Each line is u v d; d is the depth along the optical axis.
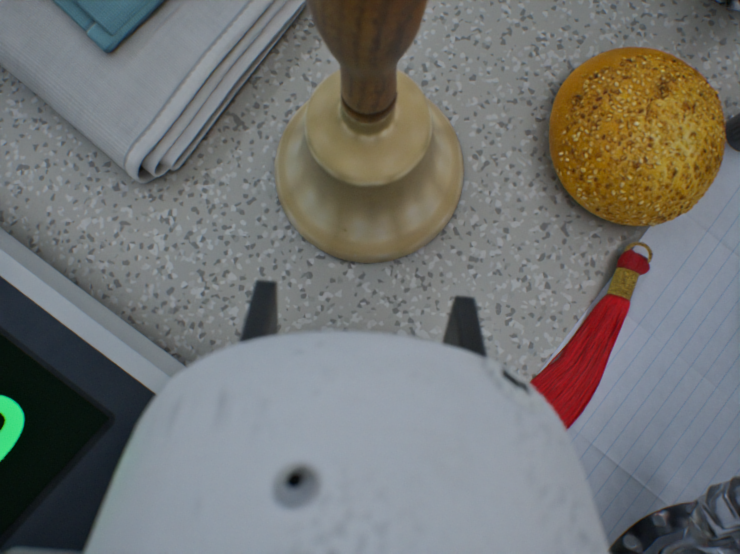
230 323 0.222
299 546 0.052
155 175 0.219
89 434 0.168
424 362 0.075
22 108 0.232
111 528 0.062
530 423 0.074
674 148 0.192
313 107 0.175
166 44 0.212
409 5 0.095
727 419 0.217
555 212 0.227
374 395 0.068
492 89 0.232
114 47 0.208
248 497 0.057
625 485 0.215
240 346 0.080
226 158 0.229
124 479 0.068
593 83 0.203
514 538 0.057
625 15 0.236
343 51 0.109
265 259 0.225
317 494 0.057
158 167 0.223
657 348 0.220
